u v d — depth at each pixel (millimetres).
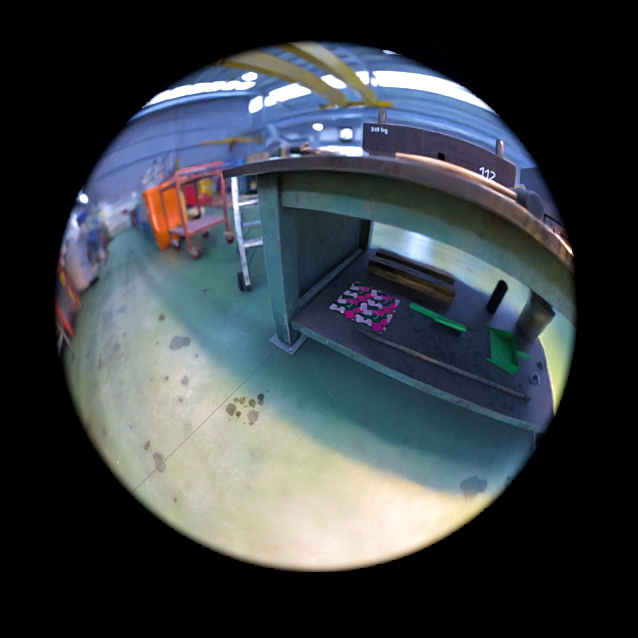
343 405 633
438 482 344
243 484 382
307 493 380
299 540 233
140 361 682
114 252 2496
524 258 188
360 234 1260
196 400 598
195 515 229
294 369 753
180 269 1443
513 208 127
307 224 729
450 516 203
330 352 824
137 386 570
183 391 617
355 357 643
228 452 464
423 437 501
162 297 1115
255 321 962
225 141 7266
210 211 3762
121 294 1157
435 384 508
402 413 590
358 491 380
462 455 397
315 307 801
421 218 298
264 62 1640
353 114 5621
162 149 5383
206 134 7103
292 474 432
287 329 757
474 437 438
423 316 765
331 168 263
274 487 390
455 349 613
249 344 844
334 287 918
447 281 918
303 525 283
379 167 223
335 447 510
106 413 382
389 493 358
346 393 672
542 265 157
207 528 200
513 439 337
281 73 2283
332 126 10929
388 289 918
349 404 636
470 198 169
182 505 242
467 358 572
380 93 5684
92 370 516
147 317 943
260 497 354
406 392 658
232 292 1157
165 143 5280
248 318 978
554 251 94
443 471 373
